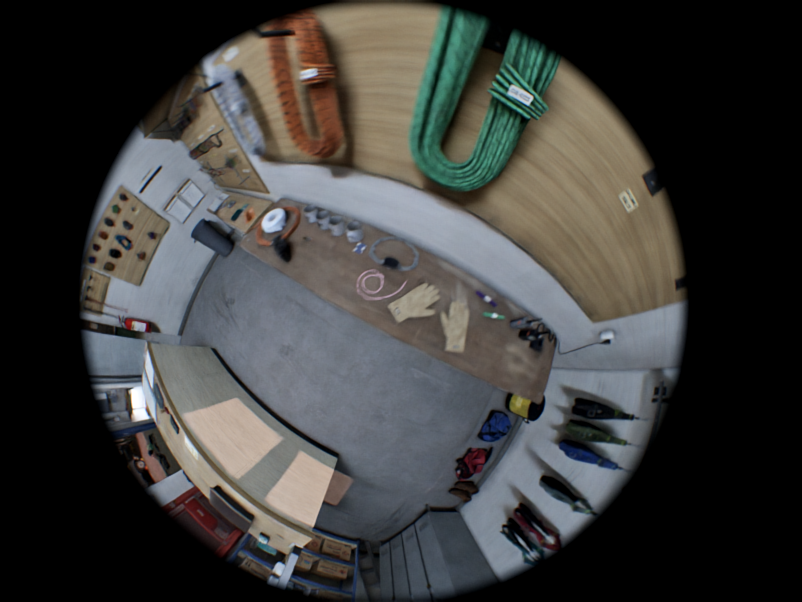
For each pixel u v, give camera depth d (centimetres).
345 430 110.8
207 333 123.3
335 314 137.9
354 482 93.1
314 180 61.1
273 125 29.3
